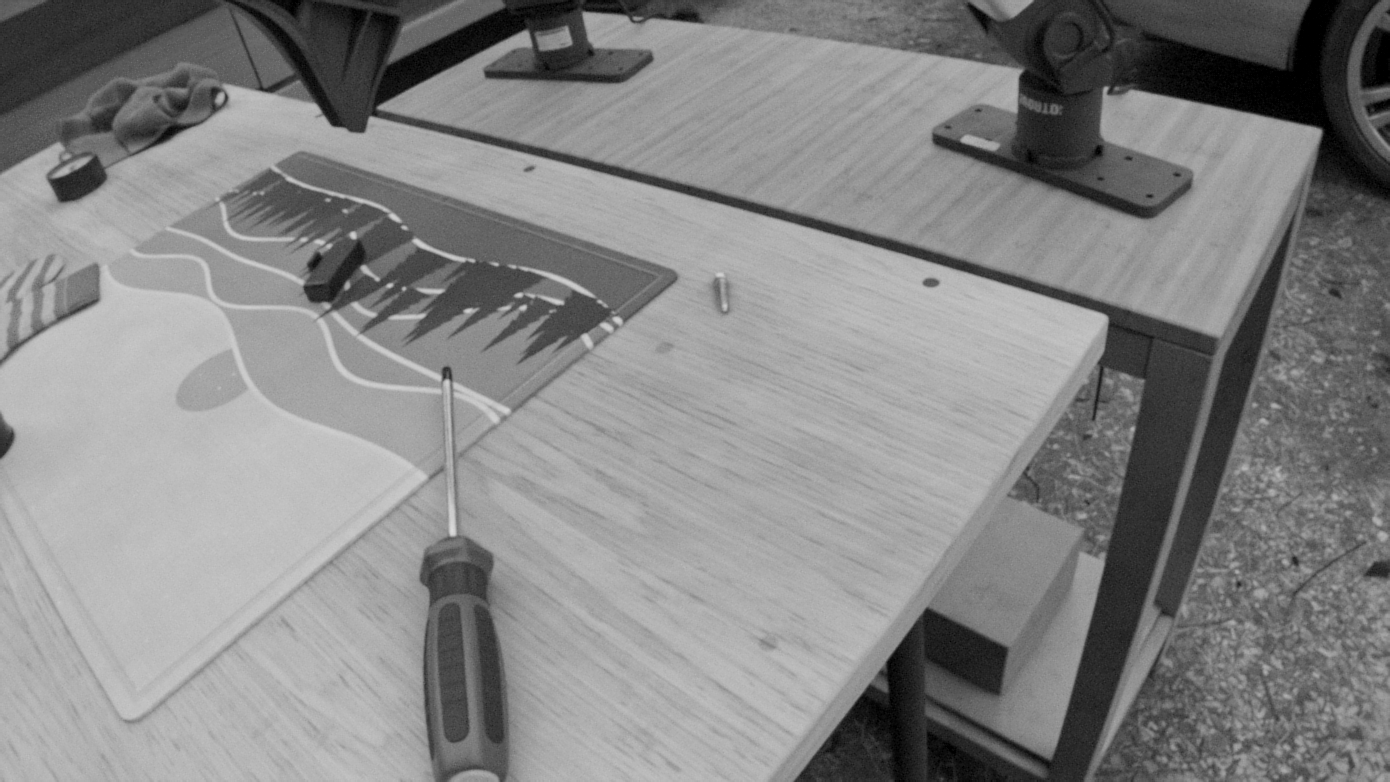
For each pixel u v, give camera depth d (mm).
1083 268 567
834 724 314
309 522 408
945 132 716
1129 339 545
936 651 1017
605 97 913
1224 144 658
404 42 2448
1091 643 732
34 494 461
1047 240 597
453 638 313
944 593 987
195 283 616
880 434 394
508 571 370
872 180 694
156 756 323
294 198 694
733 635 329
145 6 1880
